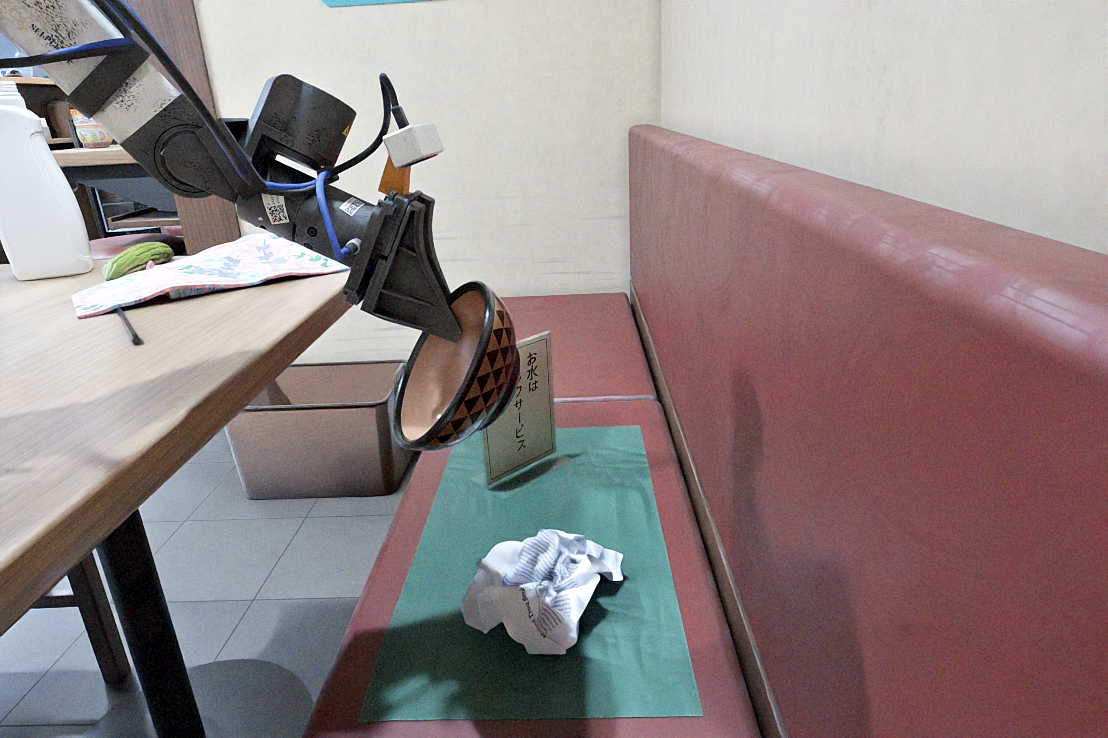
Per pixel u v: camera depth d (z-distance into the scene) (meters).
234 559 1.550
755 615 0.589
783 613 0.503
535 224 1.832
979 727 0.252
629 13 1.652
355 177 1.803
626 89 1.710
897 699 0.320
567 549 0.777
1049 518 0.210
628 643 0.659
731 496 0.667
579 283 1.883
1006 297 0.233
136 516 0.934
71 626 1.369
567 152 1.766
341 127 0.571
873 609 0.343
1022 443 0.221
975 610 0.252
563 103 1.726
